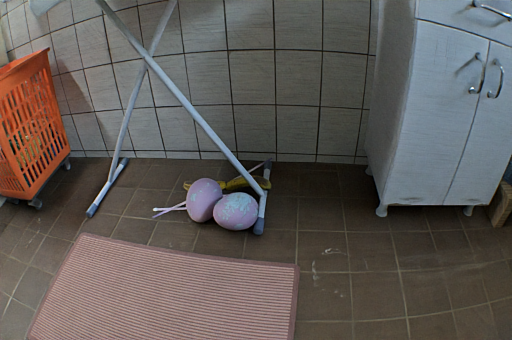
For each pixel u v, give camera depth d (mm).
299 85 978
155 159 1249
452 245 782
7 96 1017
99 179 1154
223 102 1053
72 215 980
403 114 655
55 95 1024
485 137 635
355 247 829
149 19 873
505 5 398
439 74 565
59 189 1111
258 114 1067
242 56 937
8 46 926
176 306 697
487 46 484
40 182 978
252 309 689
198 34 901
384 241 835
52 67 1003
